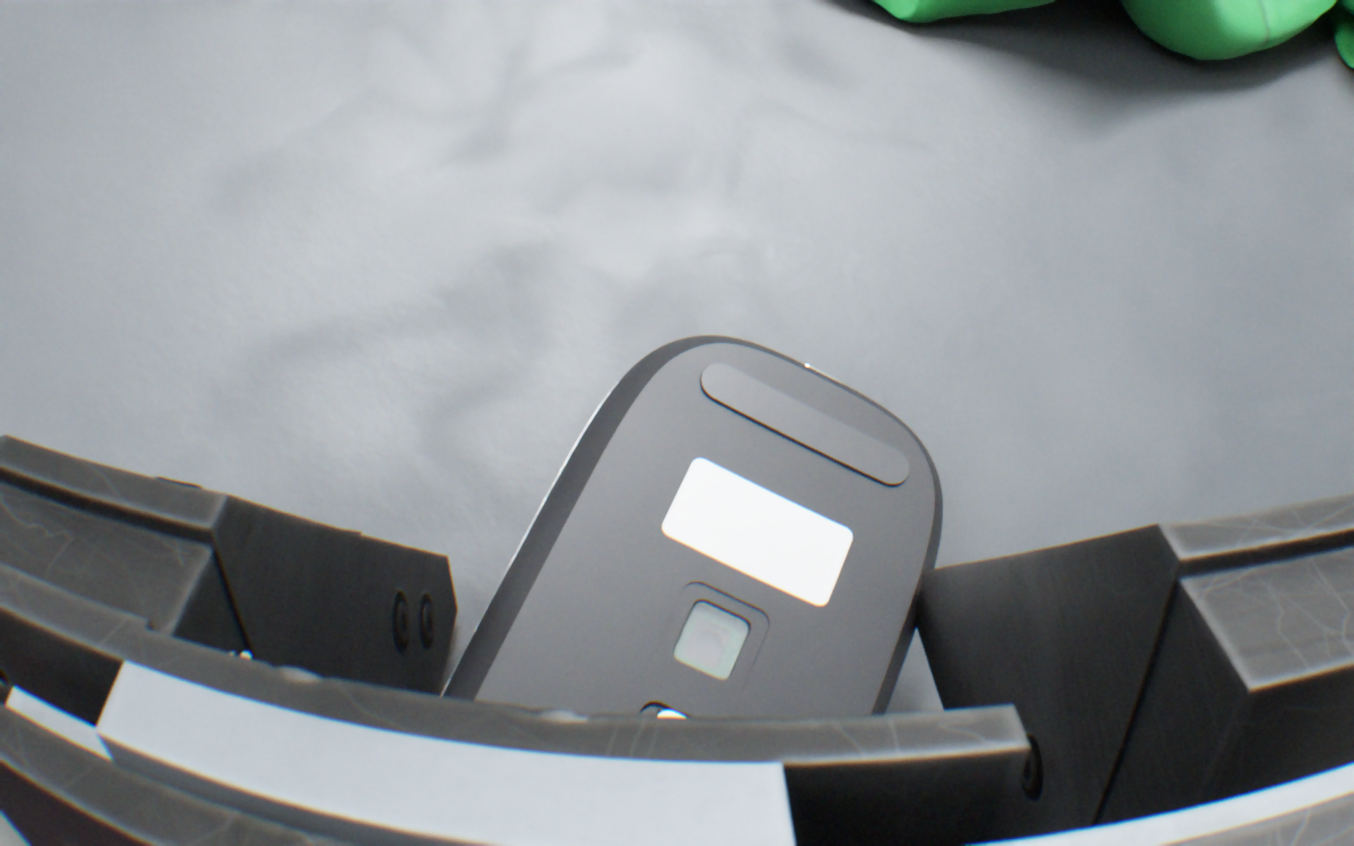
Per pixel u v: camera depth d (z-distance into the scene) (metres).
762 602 0.149
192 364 0.159
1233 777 0.064
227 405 0.158
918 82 0.254
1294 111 0.292
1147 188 0.257
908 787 0.053
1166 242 0.249
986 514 0.194
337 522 0.154
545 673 0.129
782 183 0.226
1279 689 0.062
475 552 0.160
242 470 0.152
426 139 0.204
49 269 0.156
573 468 0.154
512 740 0.050
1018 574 0.112
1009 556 0.116
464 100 0.212
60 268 0.157
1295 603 0.071
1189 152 0.269
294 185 0.188
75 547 0.058
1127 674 0.081
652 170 0.217
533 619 0.134
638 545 0.147
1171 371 0.227
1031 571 0.108
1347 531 0.077
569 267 0.199
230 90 0.193
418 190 0.197
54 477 0.063
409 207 0.194
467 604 0.154
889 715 0.056
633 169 0.216
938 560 0.186
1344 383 0.240
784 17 0.253
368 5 0.217
